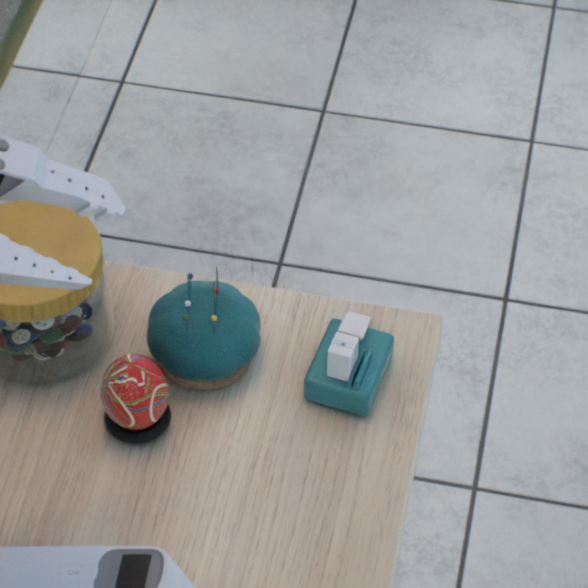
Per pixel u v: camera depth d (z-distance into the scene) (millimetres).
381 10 2534
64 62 2456
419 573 1891
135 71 2443
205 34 2497
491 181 2296
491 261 2200
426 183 2294
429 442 2009
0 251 808
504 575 1889
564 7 2539
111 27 2507
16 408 1107
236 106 2395
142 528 1046
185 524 1048
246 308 1110
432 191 2284
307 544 1038
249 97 2407
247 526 1047
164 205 2267
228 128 2365
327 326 1153
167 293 1122
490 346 2106
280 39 2490
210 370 1090
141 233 2233
